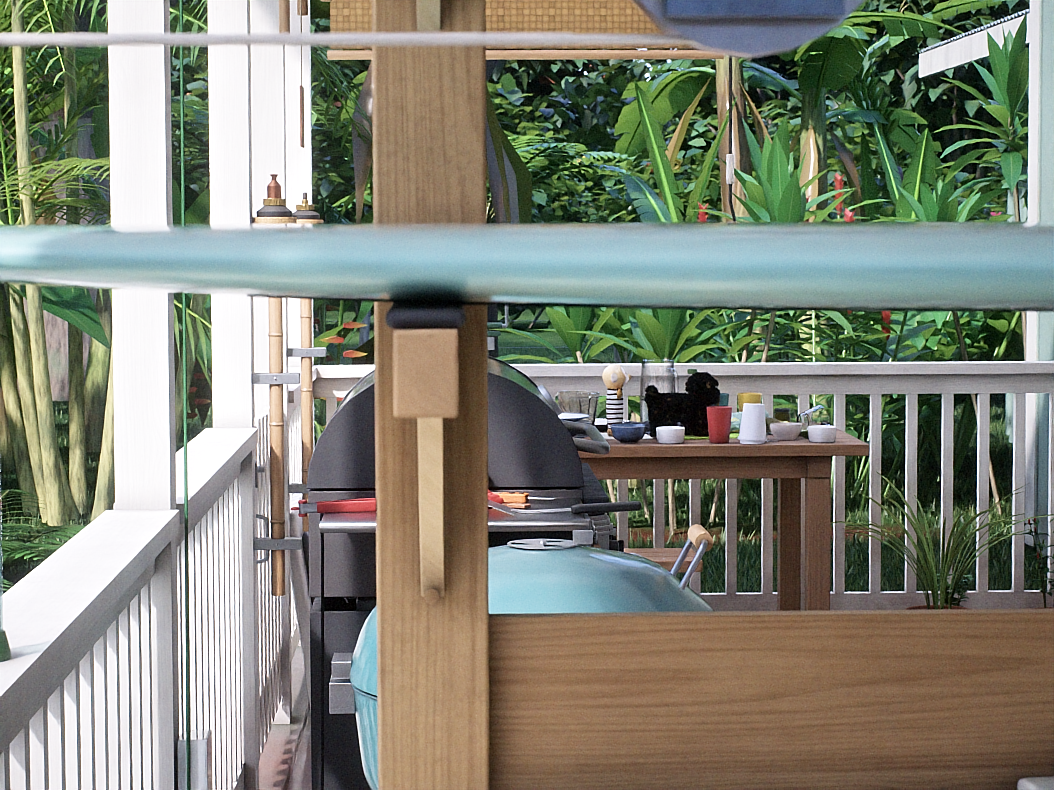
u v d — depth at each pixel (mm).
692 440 7637
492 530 4239
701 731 1950
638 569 3548
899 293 1441
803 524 8369
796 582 8186
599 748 1949
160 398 4010
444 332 1434
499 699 1944
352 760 4630
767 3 1082
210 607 5030
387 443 1907
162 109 3980
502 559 3552
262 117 6882
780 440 7624
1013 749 1960
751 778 1954
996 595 8404
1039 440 10744
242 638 5730
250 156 5711
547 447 4588
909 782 1959
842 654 1950
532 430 4585
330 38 1097
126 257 1439
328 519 4261
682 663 1946
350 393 5072
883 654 1951
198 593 4782
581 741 1948
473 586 1917
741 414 7970
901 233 1464
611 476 7529
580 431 5145
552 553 3566
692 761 1952
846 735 1954
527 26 8129
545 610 3416
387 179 1894
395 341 1433
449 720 1923
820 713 1953
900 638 1951
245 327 5683
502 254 1436
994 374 8354
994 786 1961
